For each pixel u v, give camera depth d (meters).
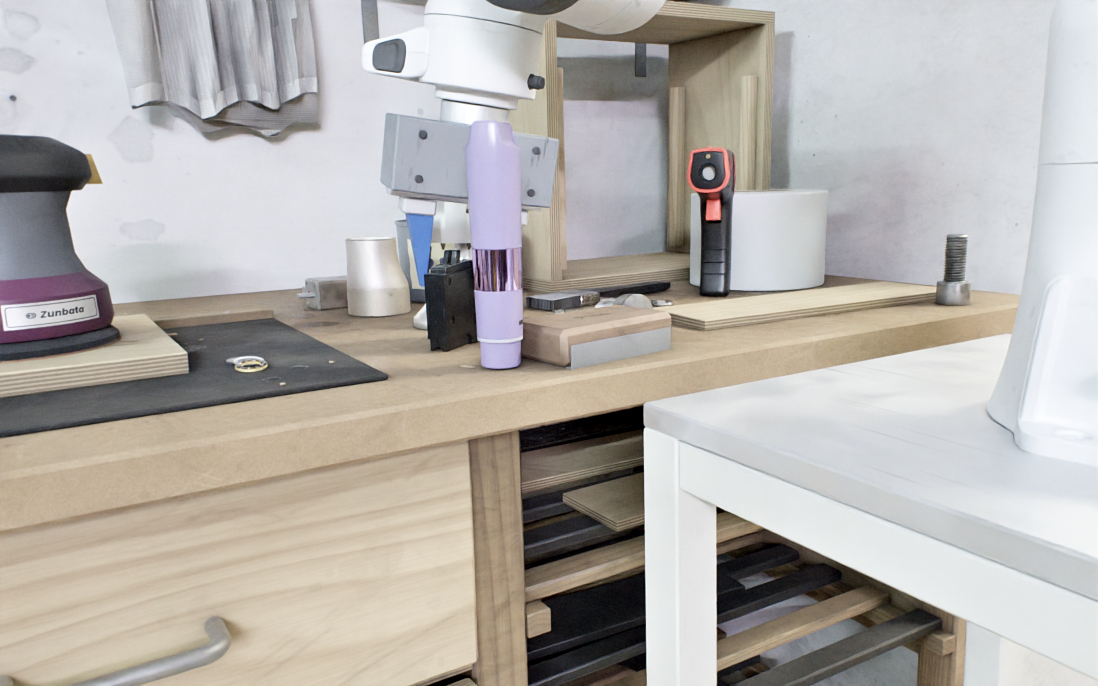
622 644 0.905
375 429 0.517
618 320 0.639
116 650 0.482
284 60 1.020
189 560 0.495
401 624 0.570
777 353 0.685
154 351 0.611
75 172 0.619
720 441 0.497
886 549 0.411
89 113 0.967
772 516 0.471
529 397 0.570
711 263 0.936
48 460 0.441
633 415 1.113
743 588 1.005
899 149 1.035
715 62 1.184
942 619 0.949
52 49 0.942
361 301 0.855
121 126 0.984
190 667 0.467
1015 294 0.900
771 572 1.175
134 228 1.005
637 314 0.662
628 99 1.330
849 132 1.092
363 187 1.134
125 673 0.453
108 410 0.517
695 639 0.564
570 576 0.680
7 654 0.455
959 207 0.979
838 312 0.814
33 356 0.592
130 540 0.477
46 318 0.595
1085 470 0.421
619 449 0.949
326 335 0.764
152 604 0.488
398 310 0.864
